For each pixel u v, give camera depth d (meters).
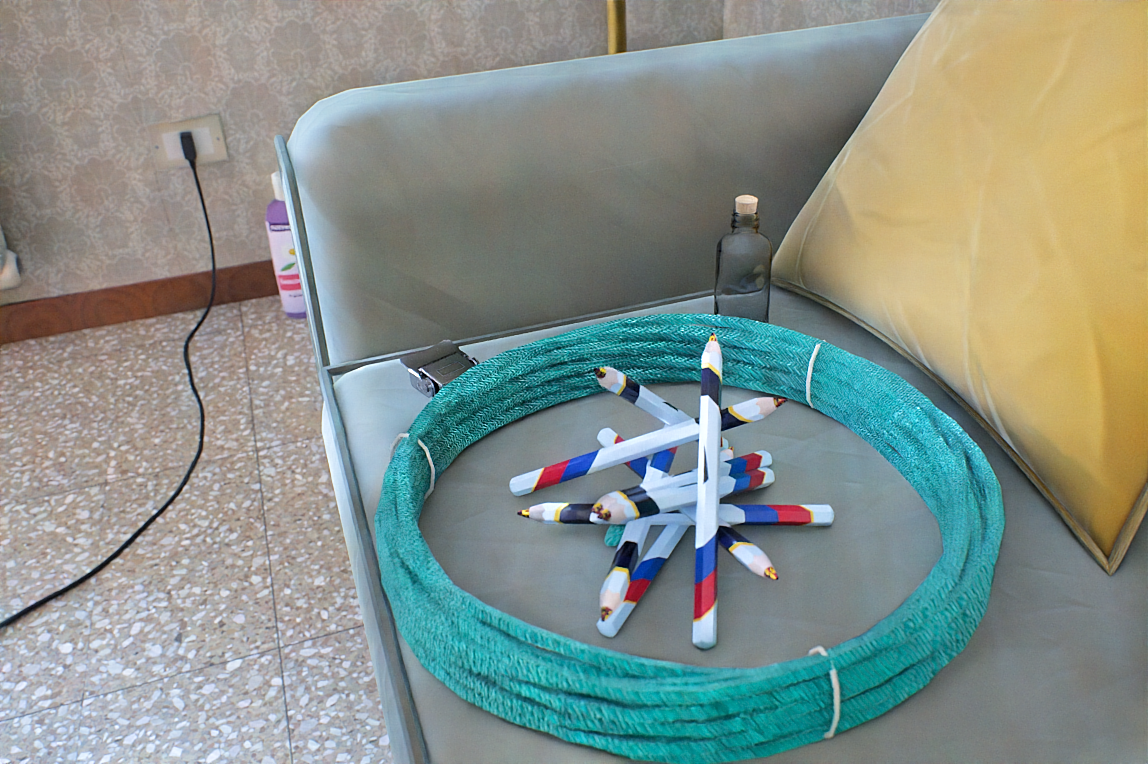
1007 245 0.565
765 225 0.826
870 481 0.585
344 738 0.989
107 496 1.350
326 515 1.292
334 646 1.095
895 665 0.429
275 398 1.545
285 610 1.147
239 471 1.385
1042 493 0.549
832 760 0.424
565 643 0.427
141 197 1.707
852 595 0.507
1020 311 0.550
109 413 1.532
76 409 1.546
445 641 0.444
